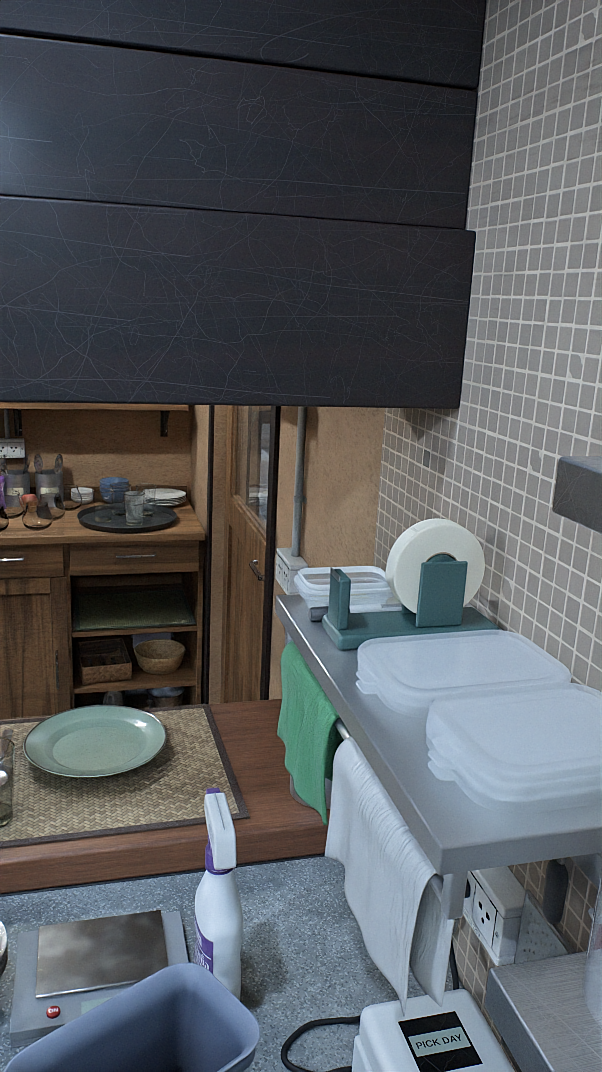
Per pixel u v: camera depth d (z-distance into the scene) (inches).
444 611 33.18
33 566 109.09
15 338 32.87
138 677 121.05
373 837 26.00
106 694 119.82
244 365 35.45
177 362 34.71
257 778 51.91
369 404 37.34
